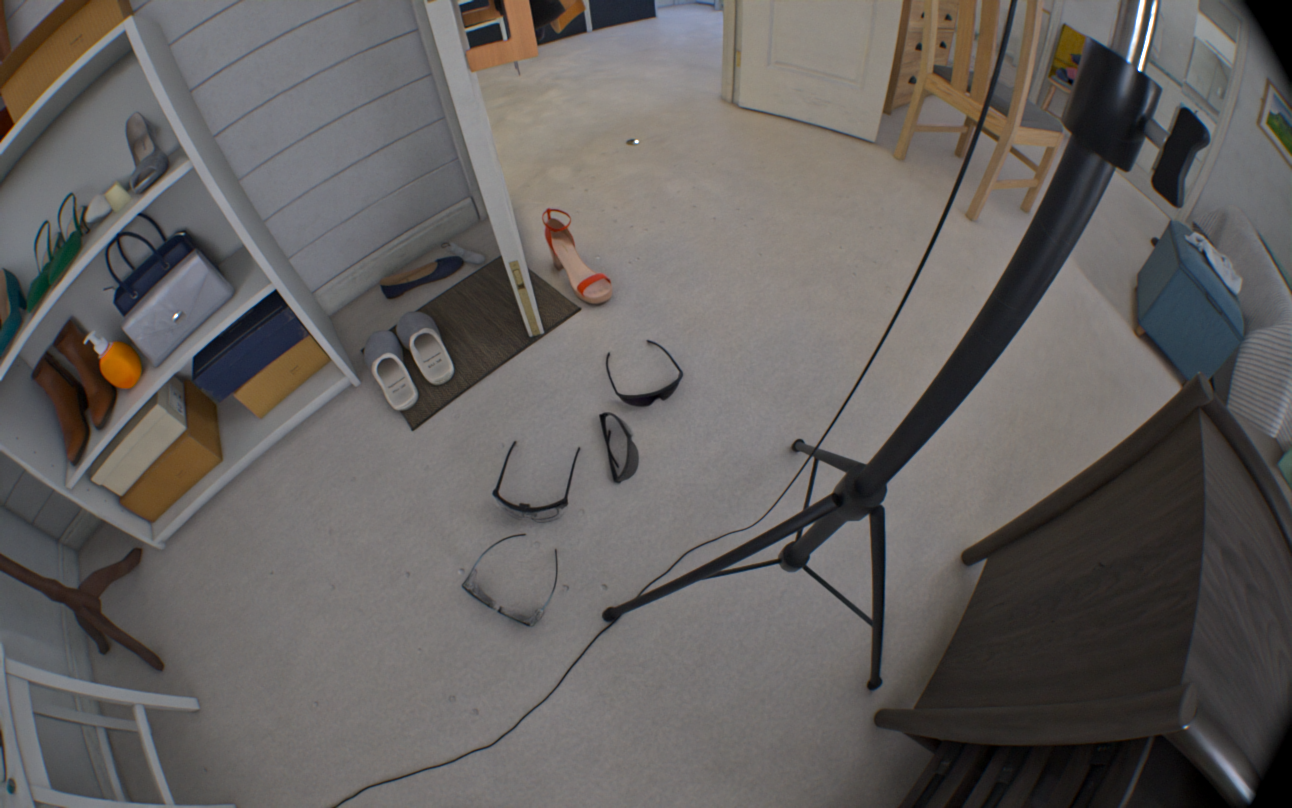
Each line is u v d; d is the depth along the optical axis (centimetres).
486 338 109.9
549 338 108.6
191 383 94.1
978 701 37.6
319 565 82.5
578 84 204.9
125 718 57.0
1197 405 20.7
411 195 118.7
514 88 212.4
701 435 91.3
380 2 73.6
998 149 100.5
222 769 55.5
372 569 81.6
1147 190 157.3
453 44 51.6
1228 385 59.2
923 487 79.6
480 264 126.7
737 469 86.6
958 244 117.8
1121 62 5.5
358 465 94.8
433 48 90.2
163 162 49.7
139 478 76.7
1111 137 7.9
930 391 25.3
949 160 148.7
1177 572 16.6
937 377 24.5
